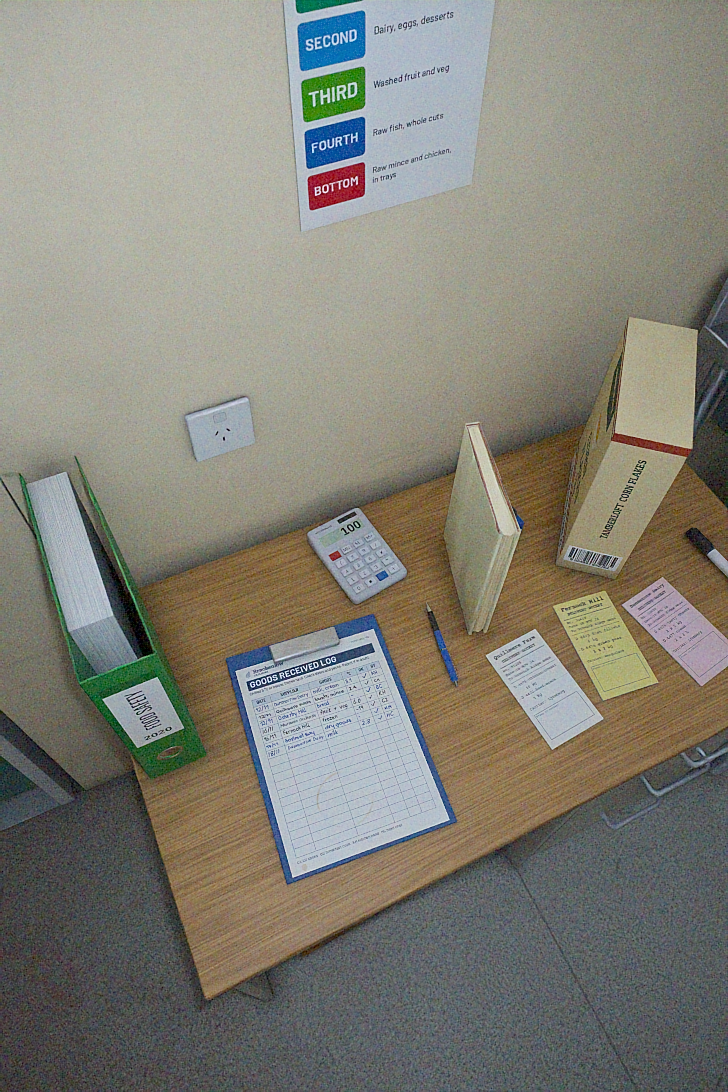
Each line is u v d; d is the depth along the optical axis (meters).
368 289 0.901
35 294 0.721
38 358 0.777
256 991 1.228
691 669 1.078
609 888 1.601
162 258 0.750
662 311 1.211
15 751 1.385
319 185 0.762
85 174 0.655
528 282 1.016
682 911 1.580
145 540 1.087
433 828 0.947
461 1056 1.431
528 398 1.237
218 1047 1.431
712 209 1.067
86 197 0.671
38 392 0.809
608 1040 1.450
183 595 1.130
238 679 1.052
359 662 1.070
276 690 1.044
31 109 0.599
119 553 0.930
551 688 1.057
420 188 0.819
